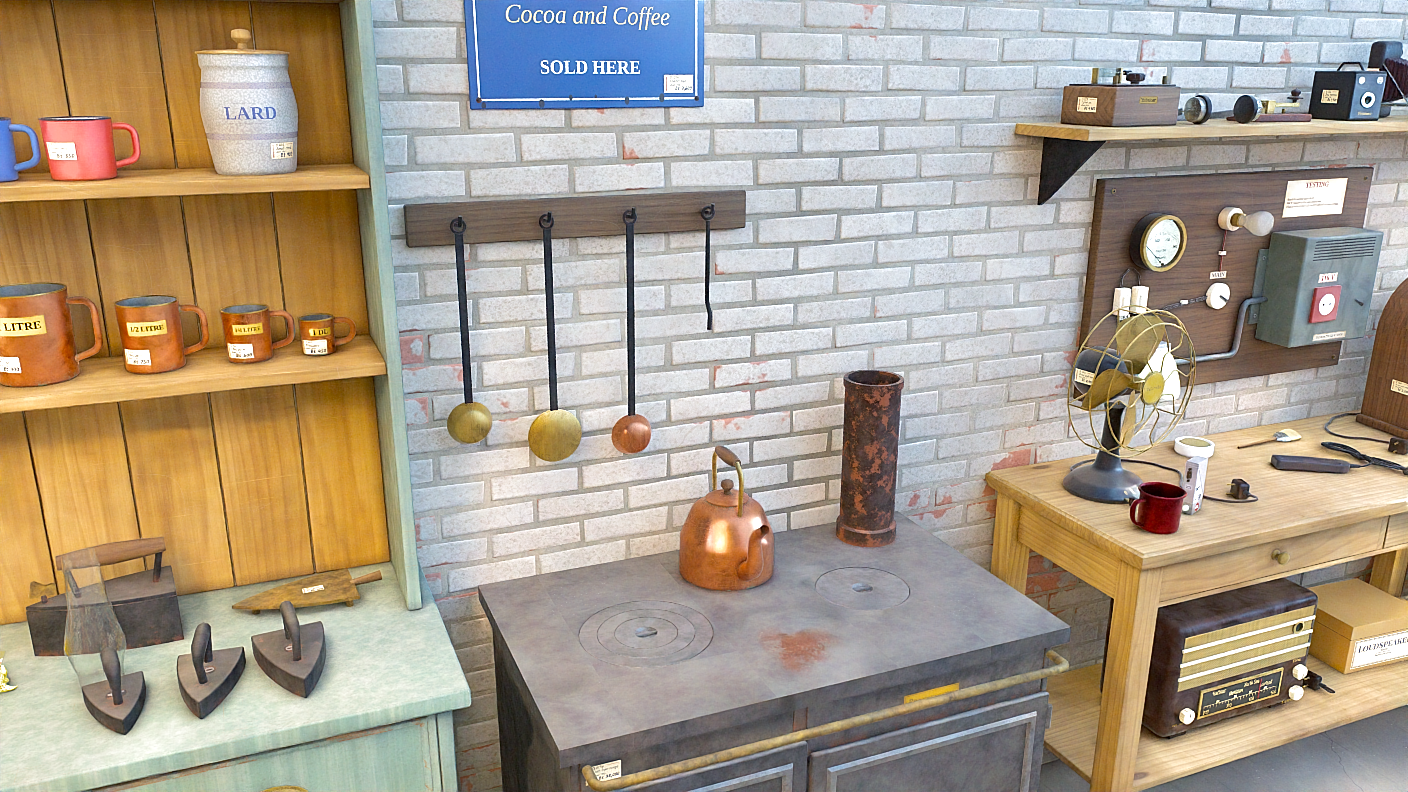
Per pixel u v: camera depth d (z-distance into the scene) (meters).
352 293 1.799
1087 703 2.571
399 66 1.749
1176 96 2.169
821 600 1.993
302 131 1.701
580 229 1.921
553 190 1.904
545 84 1.841
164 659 1.634
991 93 2.207
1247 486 2.294
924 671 1.795
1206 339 2.595
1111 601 2.500
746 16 1.956
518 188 1.878
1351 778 2.786
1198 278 2.530
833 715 1.770
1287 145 2.566
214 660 1.577
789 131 2.051
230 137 1.528
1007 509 2.438
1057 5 2.211
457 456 1.970
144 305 1.628
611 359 2.037
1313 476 2.439
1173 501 2.108
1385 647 2.722
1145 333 2.223
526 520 2.060
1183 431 2.695
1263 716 2.523
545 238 1.870
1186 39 2.365
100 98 1.583
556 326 1.975
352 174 1.573
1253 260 2.584
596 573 2.094
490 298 1.914
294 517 1.864
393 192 1.799
